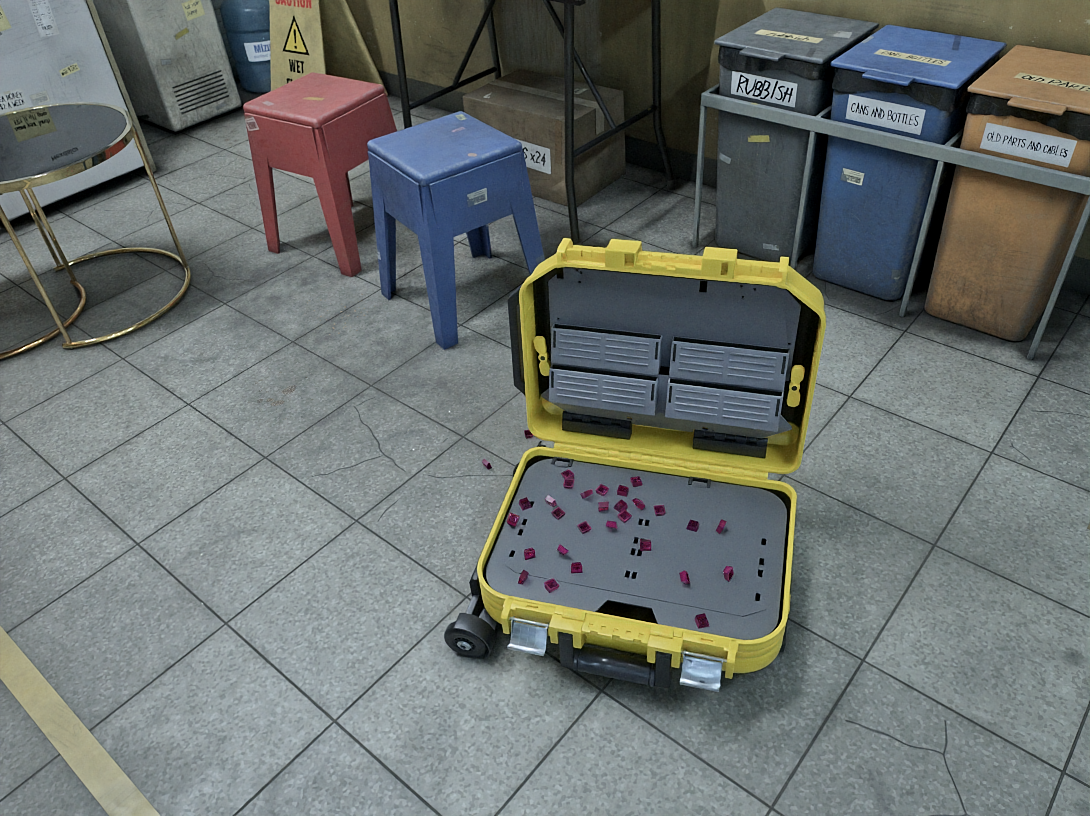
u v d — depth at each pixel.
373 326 2.158
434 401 1.916
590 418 1.544
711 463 1.494
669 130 2.627
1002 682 1.315
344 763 1.276
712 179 2.619
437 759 1.273
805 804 1.192
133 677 1.411
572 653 1.297
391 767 1.267
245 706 1.359
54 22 2.526
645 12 2.460
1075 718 1.264
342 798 1.236
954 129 1.847
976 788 1.195
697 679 1.230
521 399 1.904
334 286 2.316
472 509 1.657
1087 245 2.027
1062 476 1.635
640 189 2.650
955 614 1.413
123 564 1.601
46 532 1.675
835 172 2.002
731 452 1.497
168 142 3.160
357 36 3.188
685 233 2.426
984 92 1.690
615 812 1.198
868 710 1.293
